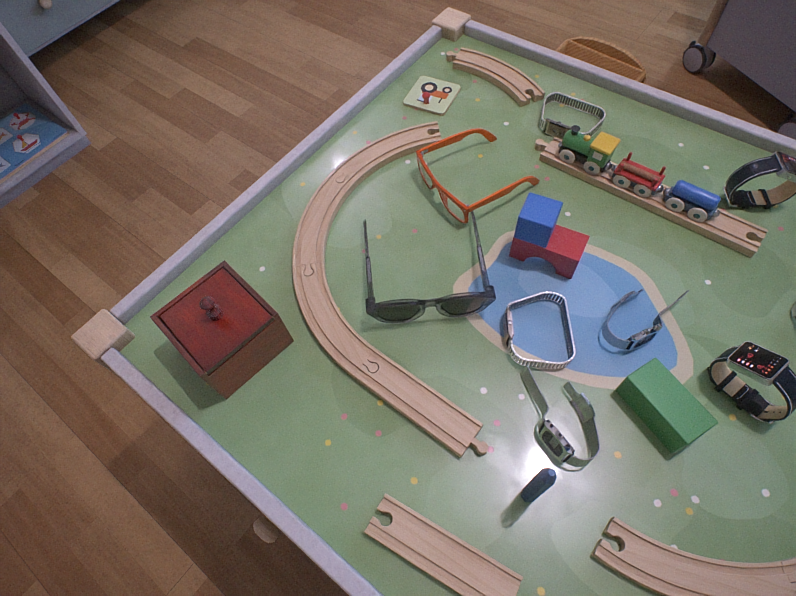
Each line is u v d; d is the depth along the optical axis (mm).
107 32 1756
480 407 538
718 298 581
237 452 534
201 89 1563
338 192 690
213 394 568
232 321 530
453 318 593
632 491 487
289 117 1470
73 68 1667
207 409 560
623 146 706
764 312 568
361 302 613
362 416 543
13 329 1178
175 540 924
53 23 1556
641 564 446
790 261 597
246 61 1616
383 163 717
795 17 1129
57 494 981
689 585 436
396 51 1585
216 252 667
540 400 522
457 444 512
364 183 708
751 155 681
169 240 1275
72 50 1718
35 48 1552
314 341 592
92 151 1460
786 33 1159
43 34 1550
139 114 1526
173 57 1656
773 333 555
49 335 1162
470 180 696
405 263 636
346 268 639
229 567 896
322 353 583
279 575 883
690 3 1595
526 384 542
